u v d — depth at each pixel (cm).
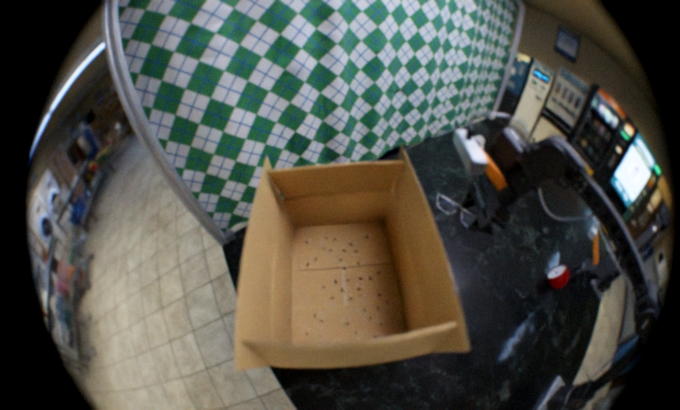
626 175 79.5
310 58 41.3
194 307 119.7
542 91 192.4
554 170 19.6
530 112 234.7
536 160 22.0
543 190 77.1
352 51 45.8
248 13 24.9
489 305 47.7
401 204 46.2
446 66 66.5
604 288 35.2
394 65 55.7
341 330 45.4
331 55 42.4
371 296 51.3
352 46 44.6
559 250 55.9
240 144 45.3
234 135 42.7
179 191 38.9
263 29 29.8
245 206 60.5
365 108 64.0
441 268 27.5
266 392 89.8
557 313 40.9
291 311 48.3
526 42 176.2
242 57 32.0
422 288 35.3
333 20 34.6
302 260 56.8
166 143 32.9
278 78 41.1
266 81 40.1
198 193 47.4
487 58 75.8
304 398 34.7
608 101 70.7
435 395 34.2
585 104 135.3
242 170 50.8
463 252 58.7
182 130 34.0
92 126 222.6
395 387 36.7
